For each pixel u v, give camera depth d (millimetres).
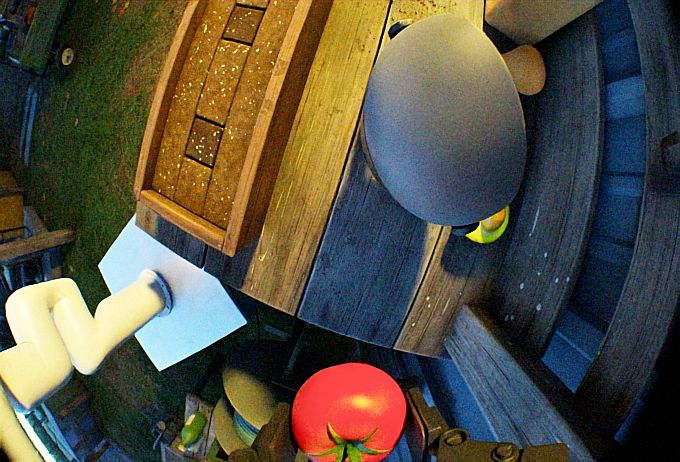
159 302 489
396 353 579
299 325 908
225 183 247
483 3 287
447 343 299
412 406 80
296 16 218
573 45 188
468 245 302
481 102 106
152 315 457
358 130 314
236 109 245
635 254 67
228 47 244
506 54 254
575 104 191
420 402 79
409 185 143
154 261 528
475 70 106
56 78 1455
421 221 308
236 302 517
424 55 124
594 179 149
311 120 319
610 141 166
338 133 317
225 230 251
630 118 120
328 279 322
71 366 190
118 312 358
